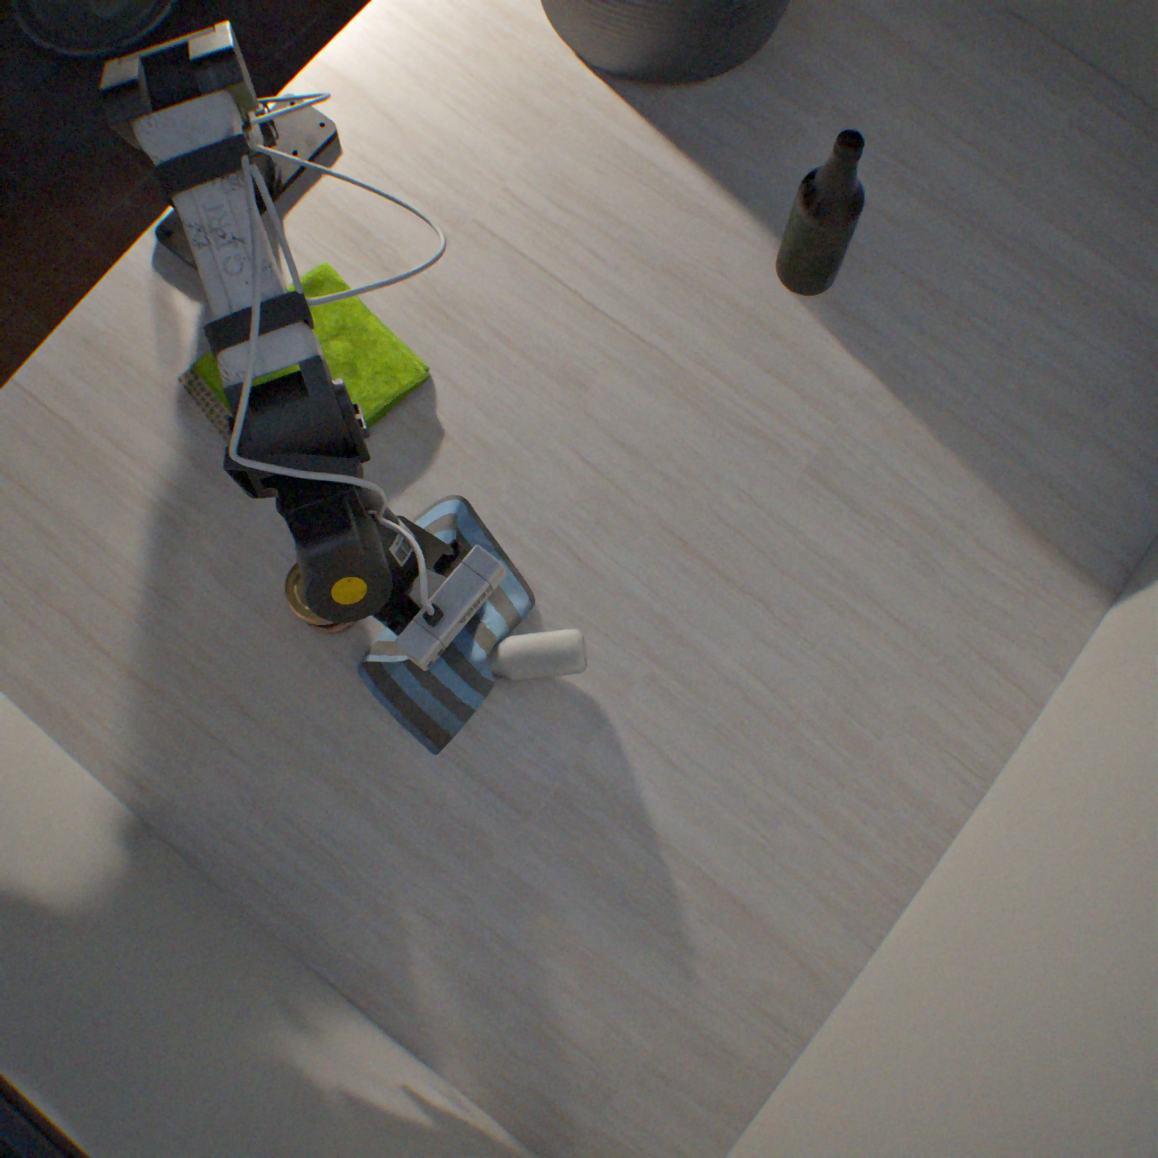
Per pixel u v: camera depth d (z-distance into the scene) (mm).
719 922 1065
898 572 1138
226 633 1121
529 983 1052
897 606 1131
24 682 1109
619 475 1158
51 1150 386
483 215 1220
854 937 1062
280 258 1208
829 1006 1048
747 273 1207
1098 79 1266
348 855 1076
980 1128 611
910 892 1071
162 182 784
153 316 1194
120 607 1126
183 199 788
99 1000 606
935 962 880
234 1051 693
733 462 1162
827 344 1190
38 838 783
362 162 1234
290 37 2149
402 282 1203
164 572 1134
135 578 1132
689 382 1180
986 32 1278
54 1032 529
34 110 2115
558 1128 1024
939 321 1197
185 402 1173
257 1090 661
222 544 1140
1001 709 1109
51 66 2137
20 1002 530
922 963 907
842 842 1081
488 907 1067
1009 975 727
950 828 1084
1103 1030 564
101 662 1114
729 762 1097
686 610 1129
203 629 1122
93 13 2092
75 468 1157
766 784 1093
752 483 1157
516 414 1171
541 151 1237
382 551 845
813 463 1162
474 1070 1034
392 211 1221
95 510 1147
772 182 1231
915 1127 690
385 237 1214
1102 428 1173
